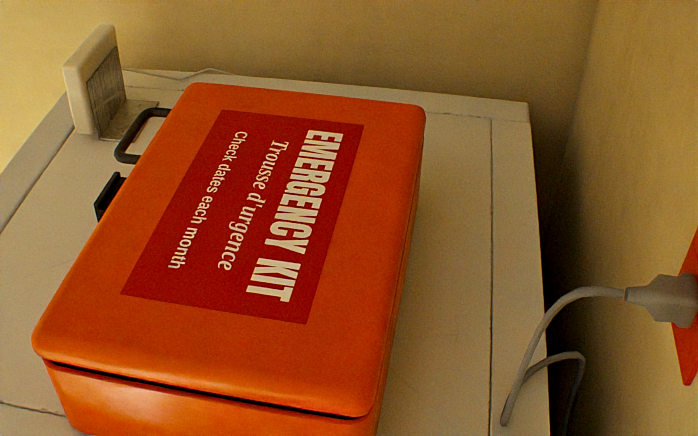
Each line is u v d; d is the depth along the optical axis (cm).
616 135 75.5
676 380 50.1
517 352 64.9
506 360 64.3
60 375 52.3
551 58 96.0
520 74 98.2
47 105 113.0
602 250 77.0
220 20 99.5
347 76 102.4
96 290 53.9
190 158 66.2
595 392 72.6
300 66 102.5
